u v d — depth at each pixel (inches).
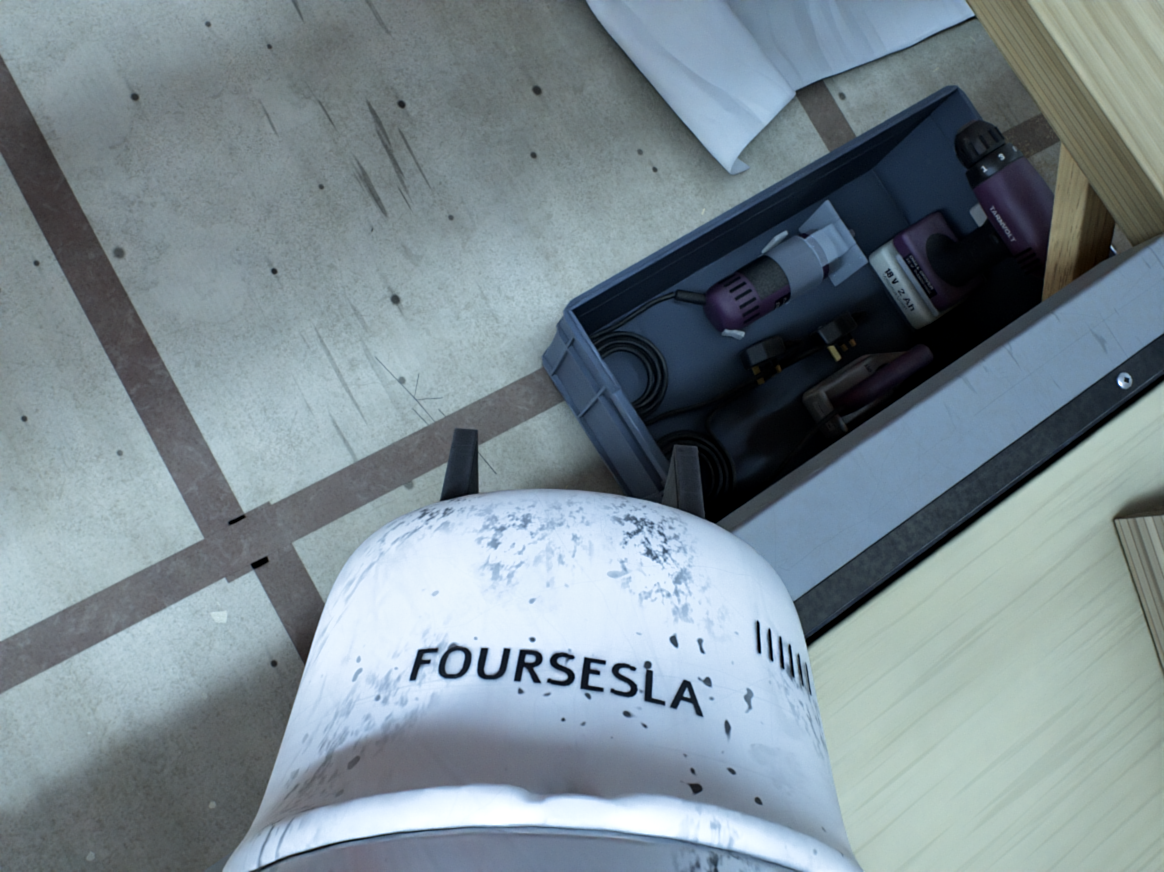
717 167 42.84
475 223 40.10
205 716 34.58
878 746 10.14
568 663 3.84
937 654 10.46
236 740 34.63
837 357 40.63
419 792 2.97
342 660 4.17
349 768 3.60
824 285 42.27
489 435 38.51
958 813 10.17
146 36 38.82
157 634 34.77
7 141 36.95
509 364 39.26
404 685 3.85
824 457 11.12
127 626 34.60
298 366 37.56
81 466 35.32
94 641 34.29
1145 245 11.92
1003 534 10.89
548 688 3.74
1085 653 10.82
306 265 38.36
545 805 2.87
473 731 3.59
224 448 36.44
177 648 34.82
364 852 2.87
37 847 32.79
